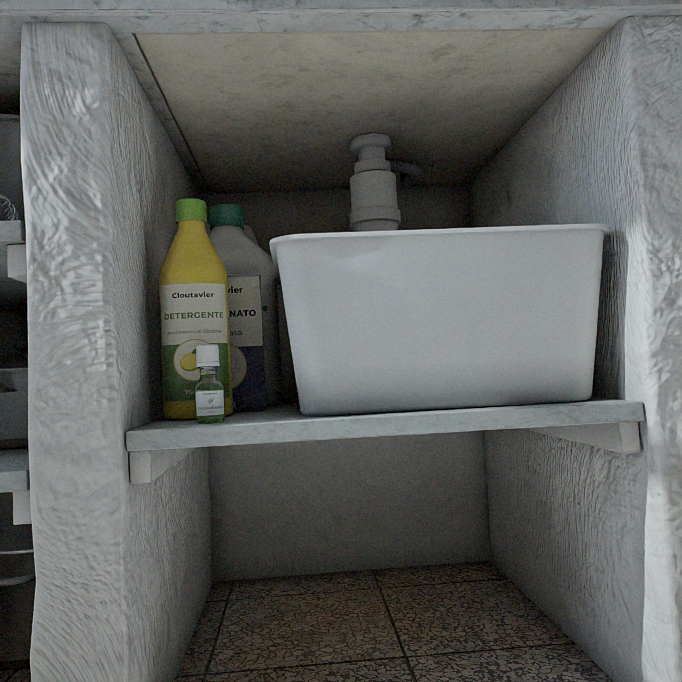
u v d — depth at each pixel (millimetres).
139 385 648
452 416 597
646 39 623
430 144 952
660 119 618
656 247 609
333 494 1138
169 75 695
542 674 729
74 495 559
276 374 856
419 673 746
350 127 869
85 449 562
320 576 1114
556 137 785
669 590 596
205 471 1074
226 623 925
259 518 1125
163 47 636
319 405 621
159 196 796
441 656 786
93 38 583
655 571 612
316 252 613
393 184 900
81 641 550
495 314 629
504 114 852
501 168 991
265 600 1009
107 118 584
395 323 622
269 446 1134
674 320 606
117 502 562
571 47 679
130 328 629
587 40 666
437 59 689
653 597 619
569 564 809
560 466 822
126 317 617
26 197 573
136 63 665
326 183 1123
